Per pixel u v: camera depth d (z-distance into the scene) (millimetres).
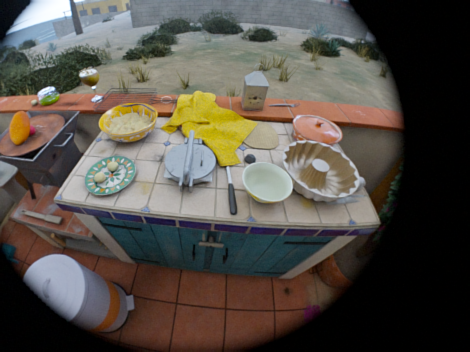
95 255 1235
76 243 1221
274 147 782
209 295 1051
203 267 1091
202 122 911
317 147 689
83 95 1169
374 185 1191
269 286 1066
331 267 883
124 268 1176
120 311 874
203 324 933
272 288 1057
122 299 939
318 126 761
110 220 705
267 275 1028
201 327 921
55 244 1214
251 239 669
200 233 679
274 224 544
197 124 893
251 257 813
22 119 747
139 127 871
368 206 553
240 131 846
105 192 623
